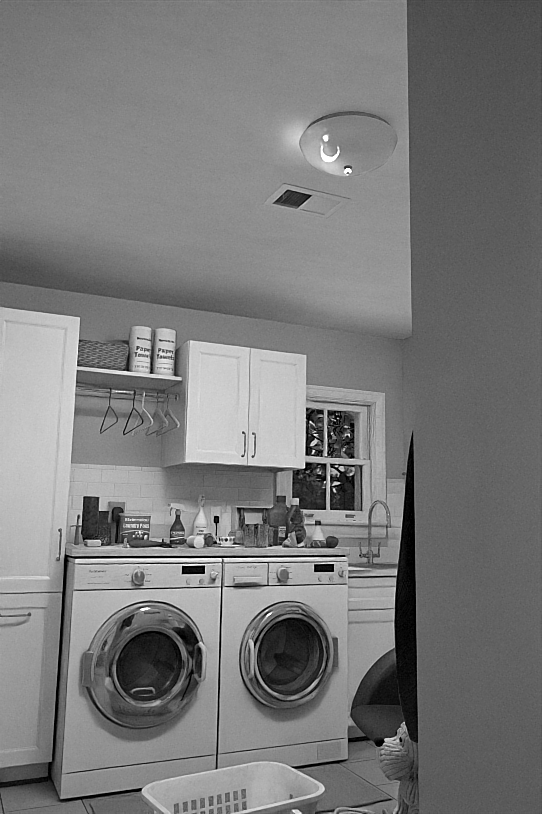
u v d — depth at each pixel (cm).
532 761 101.9
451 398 125.4
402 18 182.3
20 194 285.9
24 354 331.8
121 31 189.0
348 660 379.4
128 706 304.1
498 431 113.9
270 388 402.0
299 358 411.7
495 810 107.6
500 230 117.5
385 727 238.8
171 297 415.5
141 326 392.7
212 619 330.8
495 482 113.6
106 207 296.5
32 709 311.8
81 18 184.4
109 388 379.8
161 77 208.5
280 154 251.1
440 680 121.7
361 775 331.9
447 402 126.3
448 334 127.7
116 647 305.4
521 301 111.7
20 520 320.8
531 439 107.3
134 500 405.4
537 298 108.6
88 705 302.7
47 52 198.1
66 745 296.9
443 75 135.7
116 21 185.3
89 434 400.9
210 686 325.9
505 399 113.1
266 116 227.6
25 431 327.1
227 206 293.5
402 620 138.6
